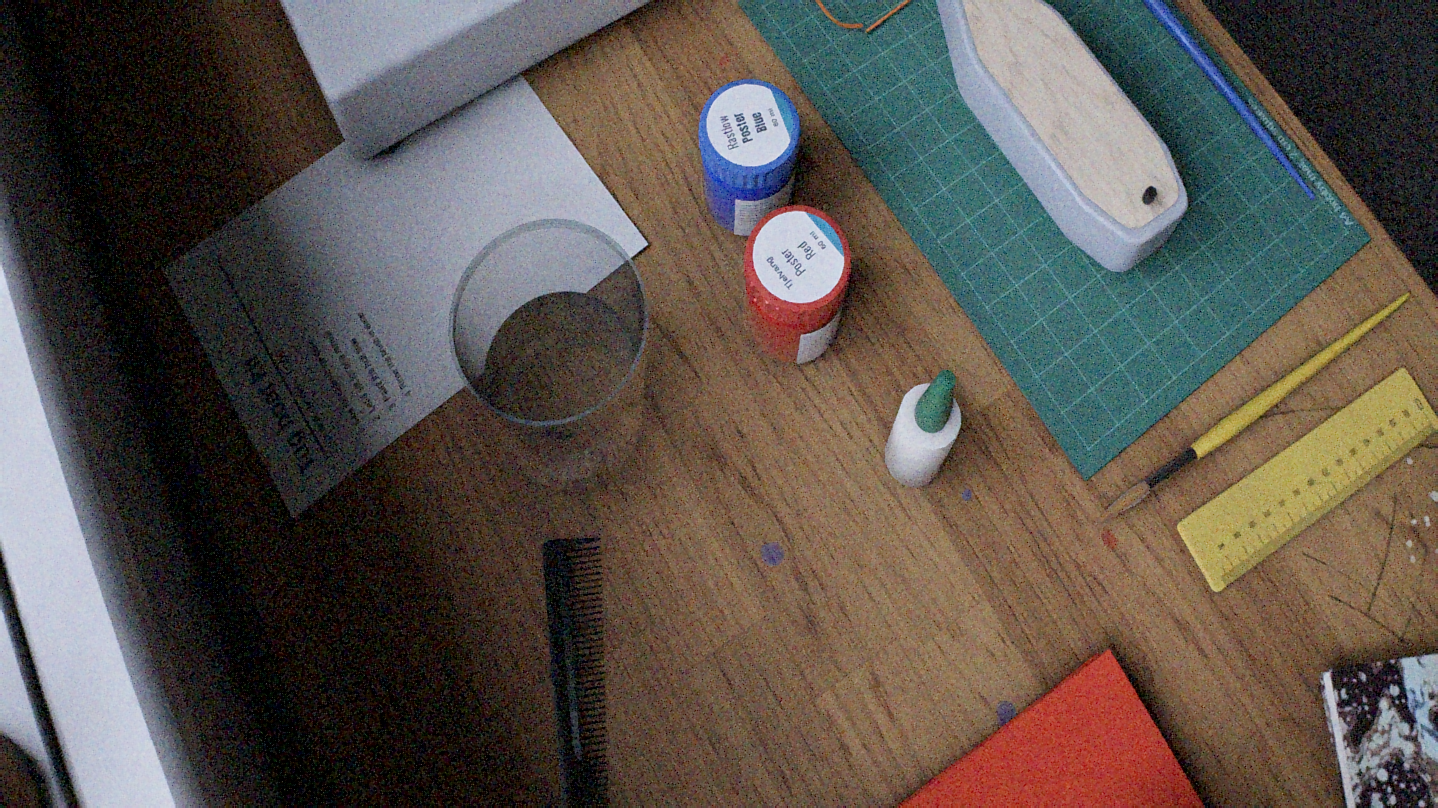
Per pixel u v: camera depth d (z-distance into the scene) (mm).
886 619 491
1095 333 538
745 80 524
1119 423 522
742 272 549
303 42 523
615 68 590
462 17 526
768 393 527
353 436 515
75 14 603
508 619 488
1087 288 546
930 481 511
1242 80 596
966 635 489
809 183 567
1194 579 498
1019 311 541
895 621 490
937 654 486
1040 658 485
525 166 567
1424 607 494
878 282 548
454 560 497
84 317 503
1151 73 593
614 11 582
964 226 557
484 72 559
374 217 556
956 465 516
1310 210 566
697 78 589
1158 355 535
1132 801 449
